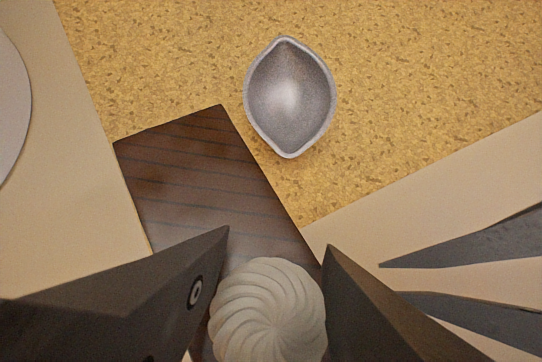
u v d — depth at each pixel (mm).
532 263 226
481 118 261
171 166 122
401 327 54
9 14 263
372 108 257
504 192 243
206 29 271
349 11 290
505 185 245
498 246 77
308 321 80
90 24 263
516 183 246
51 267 202
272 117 244
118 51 257
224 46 267
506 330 73
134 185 116
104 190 221
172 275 58
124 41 261
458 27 293
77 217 213
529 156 255
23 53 252
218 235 87
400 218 230
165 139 128
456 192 240
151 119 239
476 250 79
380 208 231
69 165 225
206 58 261
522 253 75
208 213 113
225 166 124
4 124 206
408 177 241
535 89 275
